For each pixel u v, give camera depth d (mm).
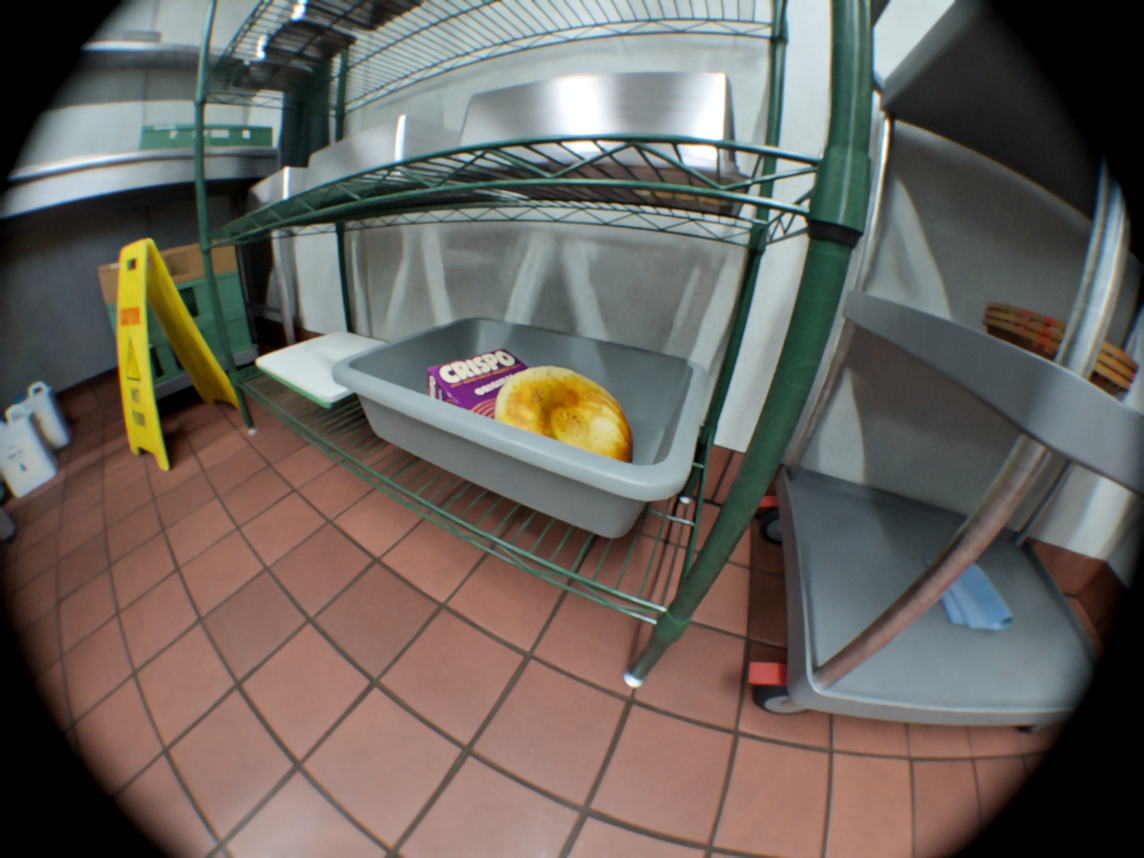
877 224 348
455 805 222
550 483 363
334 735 260
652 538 633
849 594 341
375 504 639
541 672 390
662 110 214
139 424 549
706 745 293
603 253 618
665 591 523
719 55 367
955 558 133
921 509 471
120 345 504
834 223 121
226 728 208
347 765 232
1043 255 213
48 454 367
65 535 282
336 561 500
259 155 747
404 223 759
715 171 205
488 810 222
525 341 693
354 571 491
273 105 829
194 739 172
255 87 431
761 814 199
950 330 178
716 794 233
